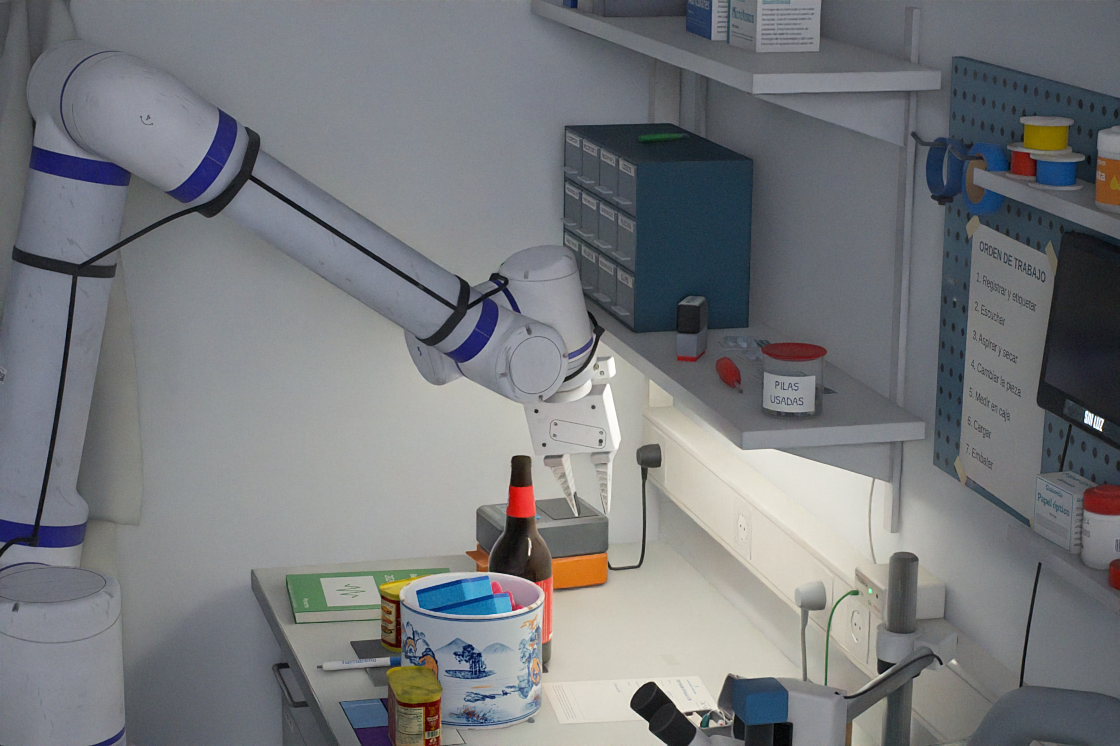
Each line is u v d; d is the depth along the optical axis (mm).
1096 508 2379
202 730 3875
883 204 3037
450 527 3905
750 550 3410
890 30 2988
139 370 3719
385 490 3863
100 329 2963
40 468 2943
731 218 3352
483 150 3780
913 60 2904
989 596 2800
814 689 2533
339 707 3238
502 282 3217
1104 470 2480
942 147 2758
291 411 3795
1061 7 2557
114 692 2839
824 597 3140
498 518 3695
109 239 2933
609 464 3350
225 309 3732
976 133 2727
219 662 3857
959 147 2718
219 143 2820
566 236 3656
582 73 3792
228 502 3802
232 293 3729
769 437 2870
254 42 3652
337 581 3681
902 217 2952
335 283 2969
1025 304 2630
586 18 3388
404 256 2979
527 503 3341
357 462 3841
